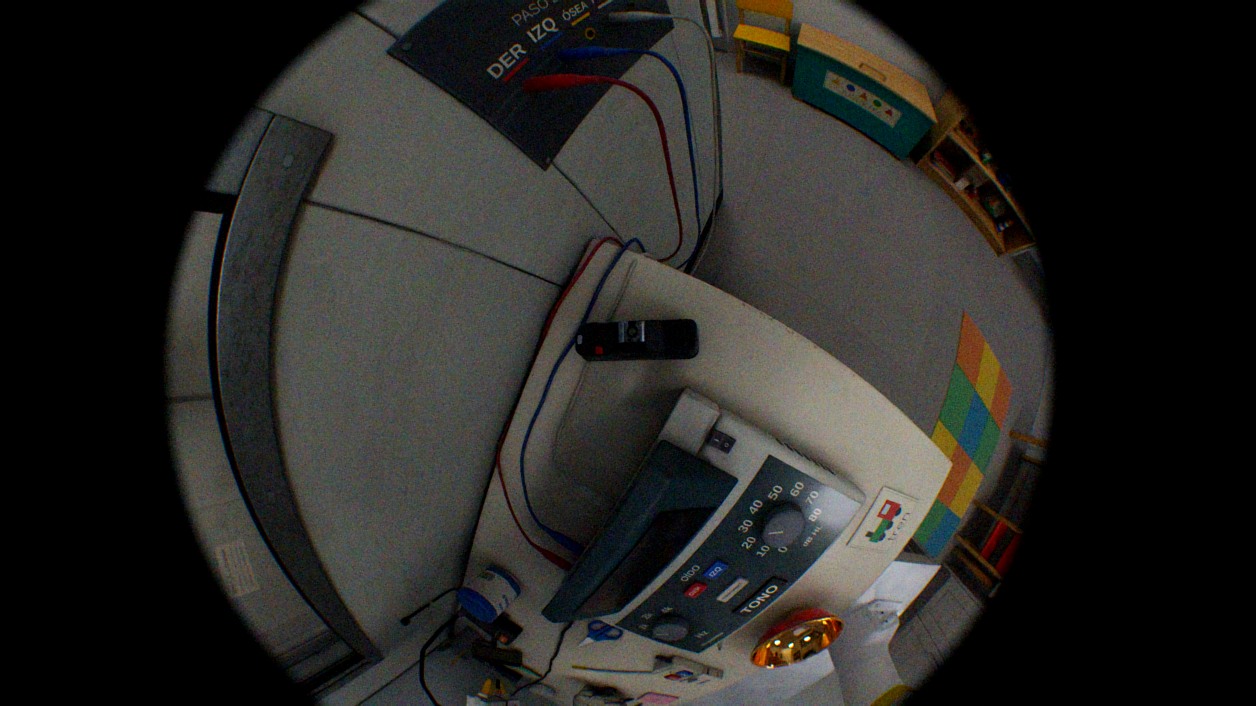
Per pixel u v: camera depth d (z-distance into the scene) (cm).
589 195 28.0
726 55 75.5
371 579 18.8
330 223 7.8
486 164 15.2
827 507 19.4
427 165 11.4
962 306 50.2
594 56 10.7
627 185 33.2
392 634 23.5
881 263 70.9
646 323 22.8
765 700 28.0
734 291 93.6
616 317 30.3
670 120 31.0
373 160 7.9
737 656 26.3
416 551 27.4
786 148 78.8
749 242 90.2
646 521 18.6
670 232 58.8
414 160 10.3
